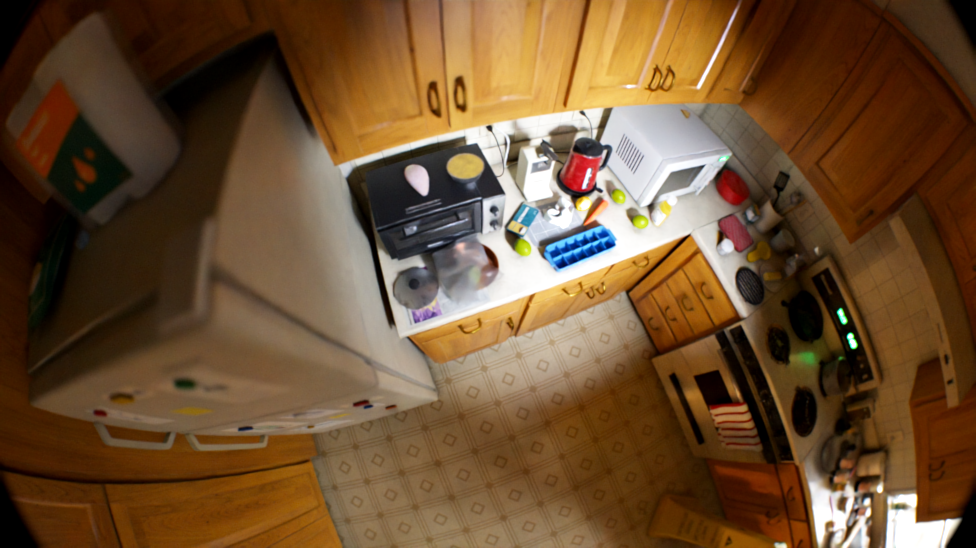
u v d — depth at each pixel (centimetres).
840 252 85.1
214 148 29.4
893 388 52.9
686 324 141.2
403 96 57.7
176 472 50.6
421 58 51.0
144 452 41.9
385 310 105.5
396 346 102.1
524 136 123.2
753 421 97.8
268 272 33.1
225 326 21.7
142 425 36.2
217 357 24.1
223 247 24.3
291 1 30.5
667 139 104.3
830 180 67.2
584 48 59.4
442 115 65.7
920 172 27.2
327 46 41.1
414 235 88.5
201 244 21.0
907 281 48.6
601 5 49.1
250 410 49.2
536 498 143.6
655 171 104.8
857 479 55.9
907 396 43.0
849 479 57.7
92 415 21.6
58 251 17.5
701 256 120.7
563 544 129.1
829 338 91.6
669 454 152.7
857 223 57.9
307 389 47.2
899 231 37.9
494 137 108.6
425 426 161.9
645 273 170.1
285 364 32.7
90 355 15.5
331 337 48.5
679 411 156.0
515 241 107.4
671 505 129.5
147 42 19.9
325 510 120.6
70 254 21.1
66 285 18.4
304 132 61.9
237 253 26.8
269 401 46.9
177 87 46.5
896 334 54.7
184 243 20.9
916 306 43.6
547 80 65.8
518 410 167.9
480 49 53.9
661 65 69.0
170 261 20.0
